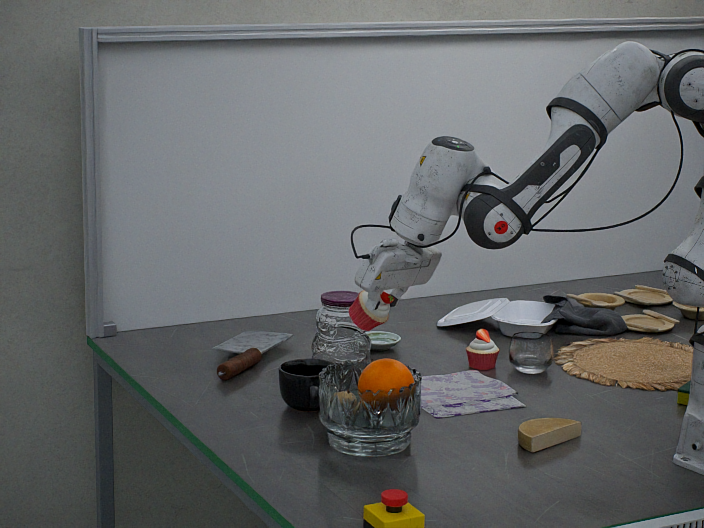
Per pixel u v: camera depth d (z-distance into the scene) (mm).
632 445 2568
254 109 3218
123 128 3092
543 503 2306
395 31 3301
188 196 3194
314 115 3288
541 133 3580
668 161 3779
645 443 2579
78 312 3238
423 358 3044
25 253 3151
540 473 2430
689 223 3858
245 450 2506
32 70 3070
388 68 3347
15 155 3093
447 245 3528
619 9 3747
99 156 3050
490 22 3408
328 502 2293
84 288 3233
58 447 3288
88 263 3095
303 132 3285
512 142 3547
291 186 3302
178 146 3157
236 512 3545
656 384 2896
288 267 3345
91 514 3363
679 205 3829
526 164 3580
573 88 2381
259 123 3231
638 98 2372
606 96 2356
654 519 2261
